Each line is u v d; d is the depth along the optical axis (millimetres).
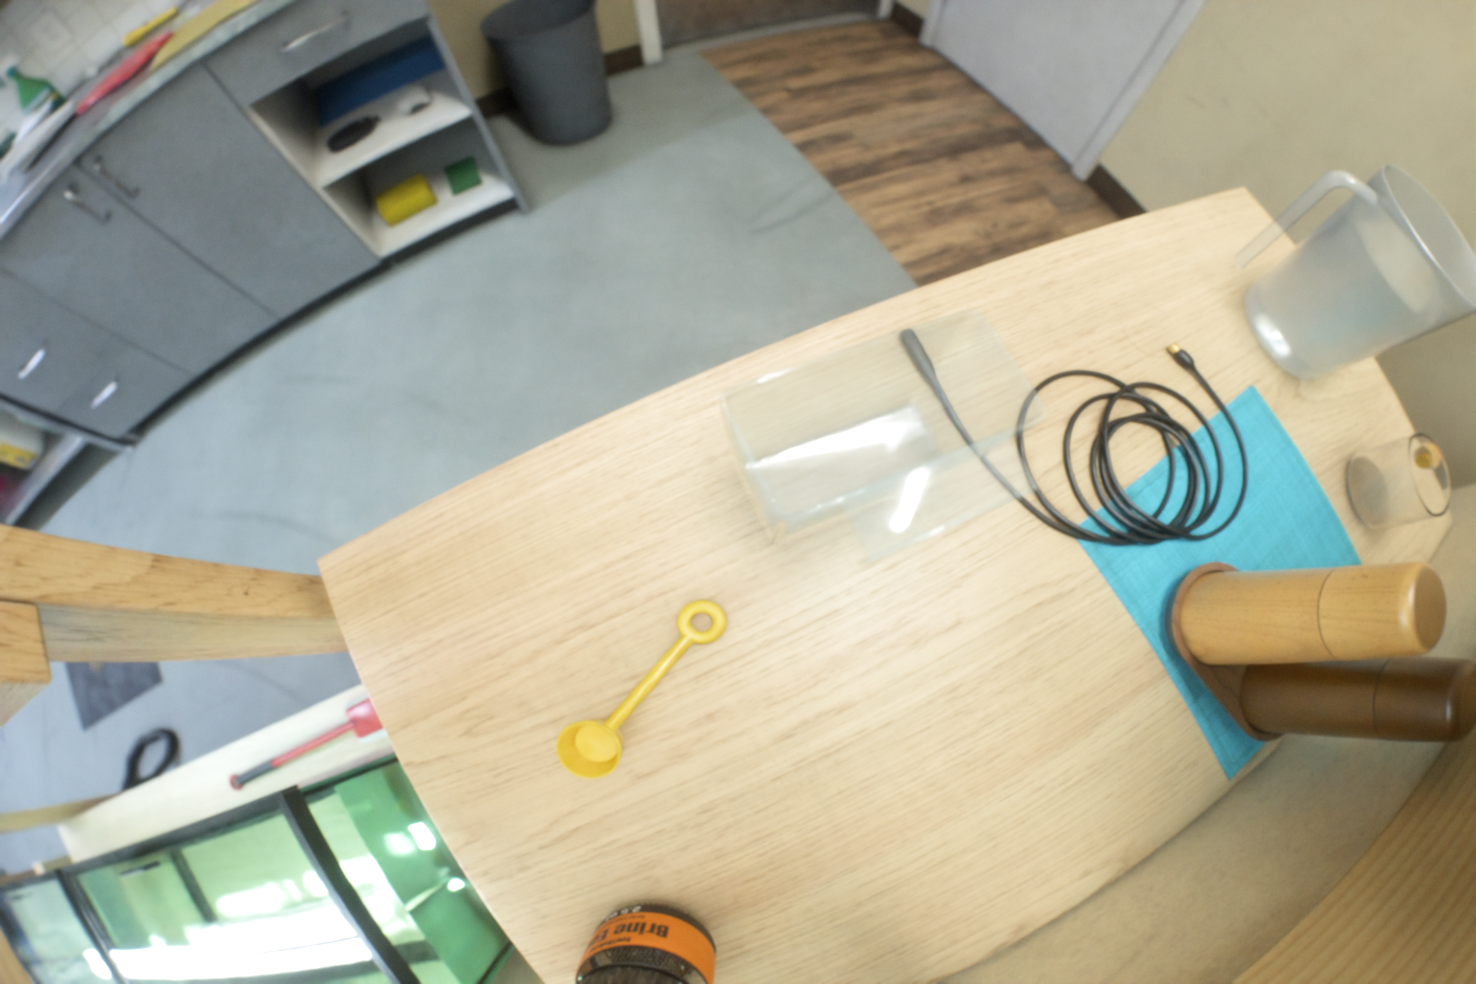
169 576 208
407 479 1208
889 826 293
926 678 314
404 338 1293
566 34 1059
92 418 990
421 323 1303
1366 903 128
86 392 913
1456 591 276
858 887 283
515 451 1229
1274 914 175
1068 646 319
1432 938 78
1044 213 1433
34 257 531
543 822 288
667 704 307
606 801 293
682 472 339
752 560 327
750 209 1397
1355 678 215
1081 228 1427
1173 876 257
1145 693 312
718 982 266
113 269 727
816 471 340
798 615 321
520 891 277
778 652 316
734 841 289
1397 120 536
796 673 313
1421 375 804
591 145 1454
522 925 271
